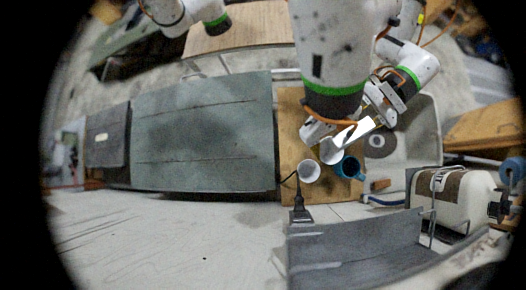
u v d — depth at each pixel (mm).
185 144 619
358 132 254
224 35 626
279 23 628
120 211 421
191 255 247
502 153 766
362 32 115
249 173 615
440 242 197
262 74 630
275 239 338
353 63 147
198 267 213
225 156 617
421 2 217
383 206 495
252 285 183
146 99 628
